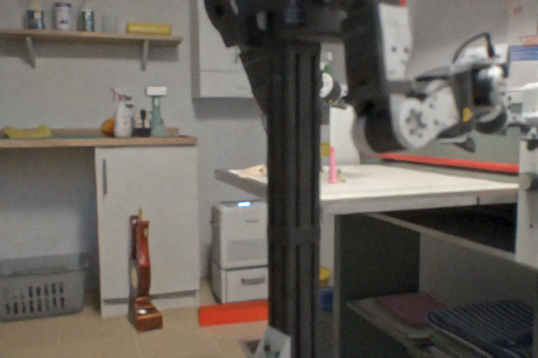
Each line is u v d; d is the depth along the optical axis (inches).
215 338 96.08
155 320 99.78
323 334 79.81
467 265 69.80
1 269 113.85
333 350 73.10
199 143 130.98
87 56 120.63
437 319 52.43
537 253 36.83
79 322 104.48
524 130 33.53
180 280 109.88
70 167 121.77
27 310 105.46
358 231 70.68
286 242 31.43
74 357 88.67
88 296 120.36
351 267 70.87
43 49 117.53
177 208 108.20
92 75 121.37
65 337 97.13
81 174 122.70
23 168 118.58
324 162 69.59
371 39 24.81
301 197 31.51
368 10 24.83
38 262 116.42
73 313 108.65
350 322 71.65
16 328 101.63
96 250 125.47
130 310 103.42
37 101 118.17
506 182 45.36
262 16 31.68
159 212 107.08
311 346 33.39
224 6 34.64
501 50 32.54
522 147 37.71
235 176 53.68
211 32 118.73
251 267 117.80
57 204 121.65
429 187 42.12
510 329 49.65
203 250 134.00
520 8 59.47
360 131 26.21
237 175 53.43
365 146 26.32
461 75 27.66
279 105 31.19
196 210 109.53
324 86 46.76
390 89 24.38
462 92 28.04
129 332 99.19
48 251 122.01
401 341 58.13
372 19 24.69
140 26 115.68
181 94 128.37
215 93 120.26
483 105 30.91
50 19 117.40
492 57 32.52
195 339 95.71
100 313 109.40
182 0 126.28
